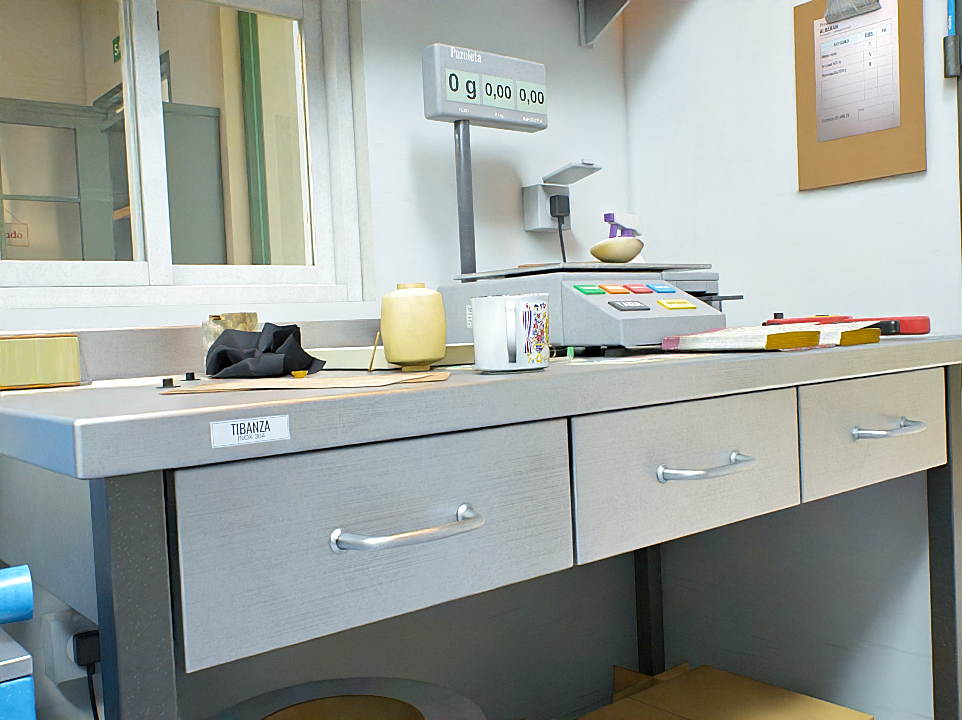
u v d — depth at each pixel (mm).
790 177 1698
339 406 719
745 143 1766
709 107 1823
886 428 1304
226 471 691
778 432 1138
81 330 1253
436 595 812
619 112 1974
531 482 882
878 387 1290
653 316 1258
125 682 642
